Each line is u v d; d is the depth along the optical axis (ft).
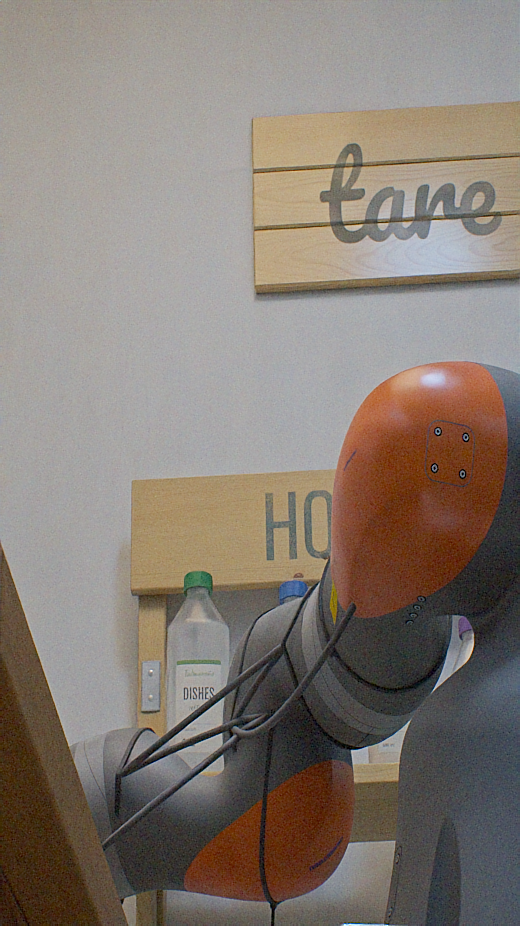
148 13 10.265
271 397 9.376
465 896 4.539
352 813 6.189
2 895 3.312
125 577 9.072
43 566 9.117
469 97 9.949
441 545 5.000
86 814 3.351
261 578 8.767
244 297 9.591
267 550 8.815
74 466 9.302
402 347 9.435
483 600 5.114
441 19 10.139
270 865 6.046
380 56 10.075
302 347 9.468
